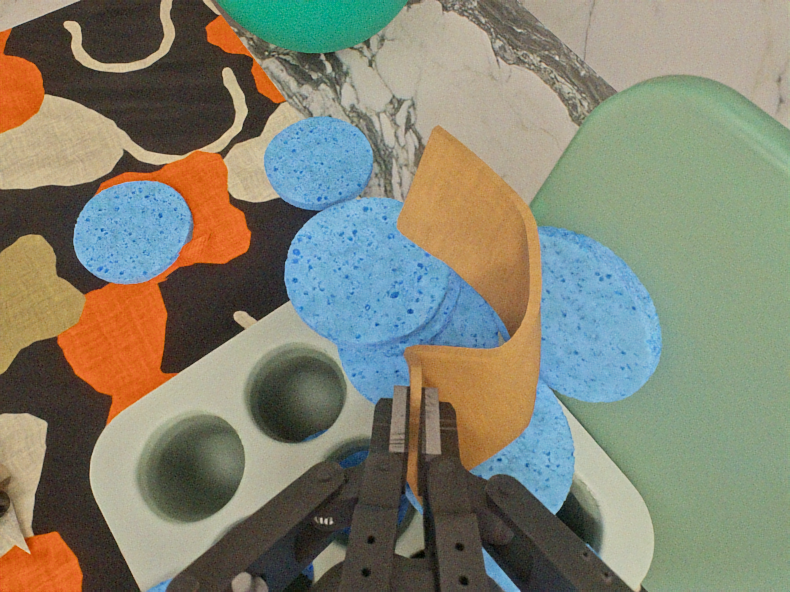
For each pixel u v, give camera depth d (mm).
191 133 382
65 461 292
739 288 150
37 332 322
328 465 158
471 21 428
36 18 430
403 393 191
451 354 187
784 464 165
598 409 225
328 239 244
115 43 419
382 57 413
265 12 325
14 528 275
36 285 335
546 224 198
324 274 236
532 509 146
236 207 357
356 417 234
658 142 148
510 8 434
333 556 212
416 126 385
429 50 415
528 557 153
